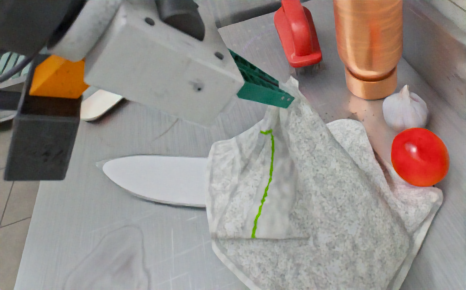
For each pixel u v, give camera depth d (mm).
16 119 215
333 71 582
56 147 229
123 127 561
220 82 228
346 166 318
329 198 309
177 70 215
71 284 391
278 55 636
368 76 503
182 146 513
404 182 415
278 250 372
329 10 719
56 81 235
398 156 406
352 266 305
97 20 207
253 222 374
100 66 199
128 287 380
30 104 225
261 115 535
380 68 486
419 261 356
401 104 456
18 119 215
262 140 319
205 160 474
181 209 439
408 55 568
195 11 239
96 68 198
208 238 406
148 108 584
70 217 454
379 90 513
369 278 310
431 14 491
